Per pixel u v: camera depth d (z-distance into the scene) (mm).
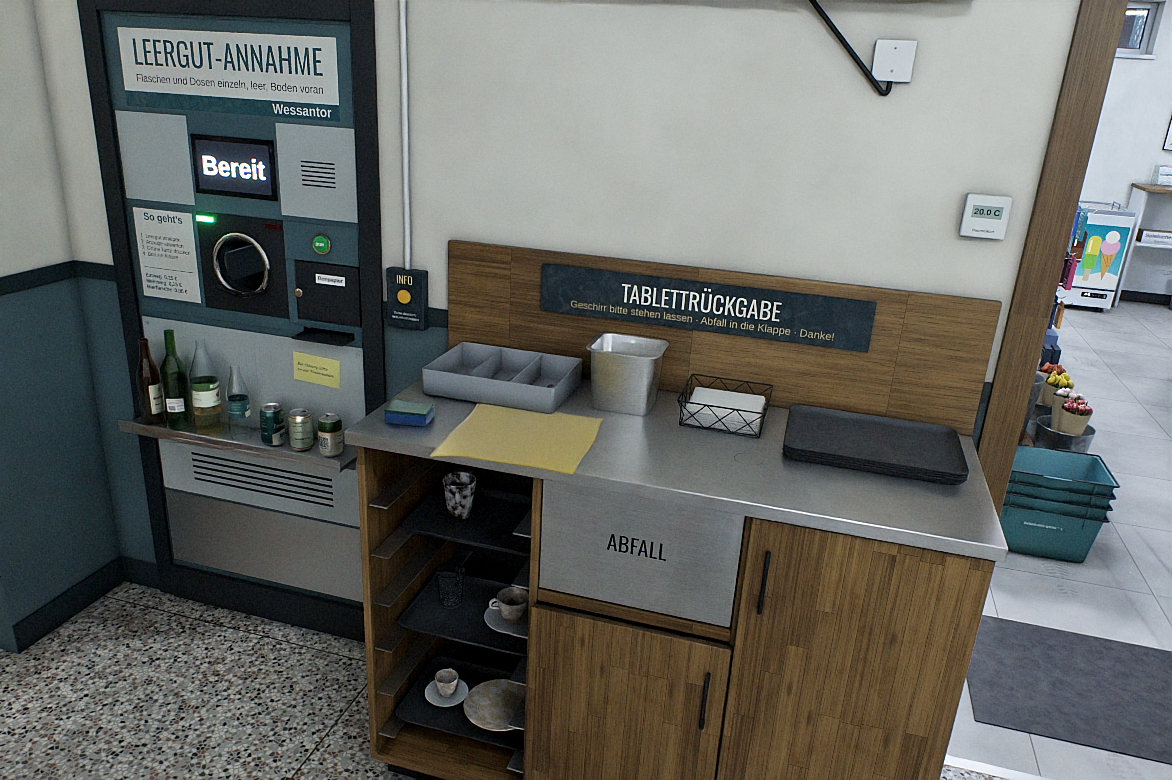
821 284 1989
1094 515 3355
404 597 2214
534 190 2132
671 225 2065
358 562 2681
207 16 2227
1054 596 3220
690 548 1743
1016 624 3033
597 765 1973
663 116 1988
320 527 2678
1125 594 3257
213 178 2375
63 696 2466
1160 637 3009
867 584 1638
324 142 2248
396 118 2172
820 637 1703
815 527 1619
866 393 2042
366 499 1937
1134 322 7155
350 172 2255
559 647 1893
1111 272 7251
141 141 2404
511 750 2229
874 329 1989
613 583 1822
